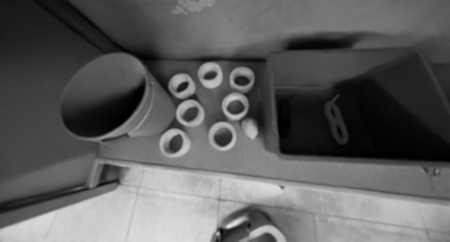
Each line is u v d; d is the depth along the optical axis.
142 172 0.680
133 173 0.683
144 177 0.672
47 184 0.444
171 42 0.583
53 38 0.438
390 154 0.407
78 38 0.505
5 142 0.359
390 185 0.427
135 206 0.634
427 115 0.332
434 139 0.320
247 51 0.591
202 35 0.529
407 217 0.527
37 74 0.408
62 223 0.642
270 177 0.467
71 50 0.486
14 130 0.372
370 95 0.470
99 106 0.459
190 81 0.566
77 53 0.505
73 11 0.453
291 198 0.584
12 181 0.374
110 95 0.491
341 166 0.457
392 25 0.420
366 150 0.461
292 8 0.400
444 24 0.402
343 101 0.521
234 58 0.645
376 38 0.469
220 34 0.516
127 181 0.673
